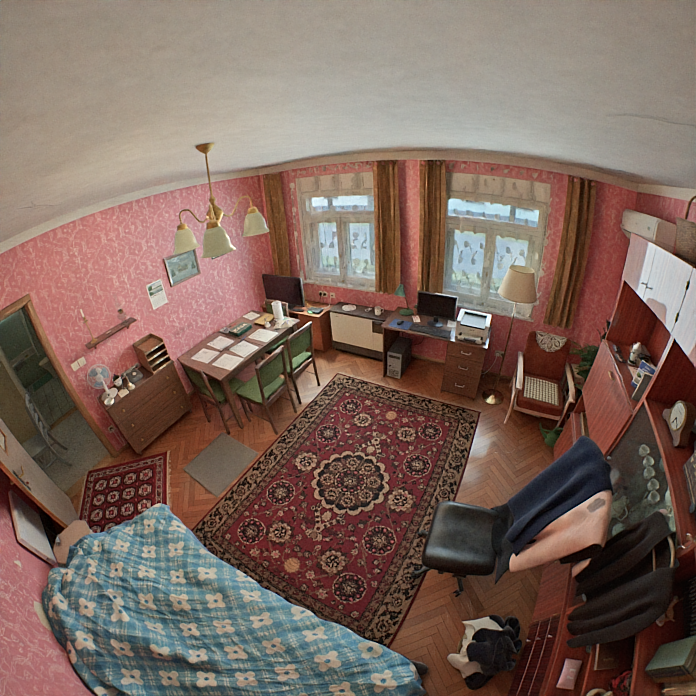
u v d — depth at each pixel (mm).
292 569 1772
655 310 1003
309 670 876
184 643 911
